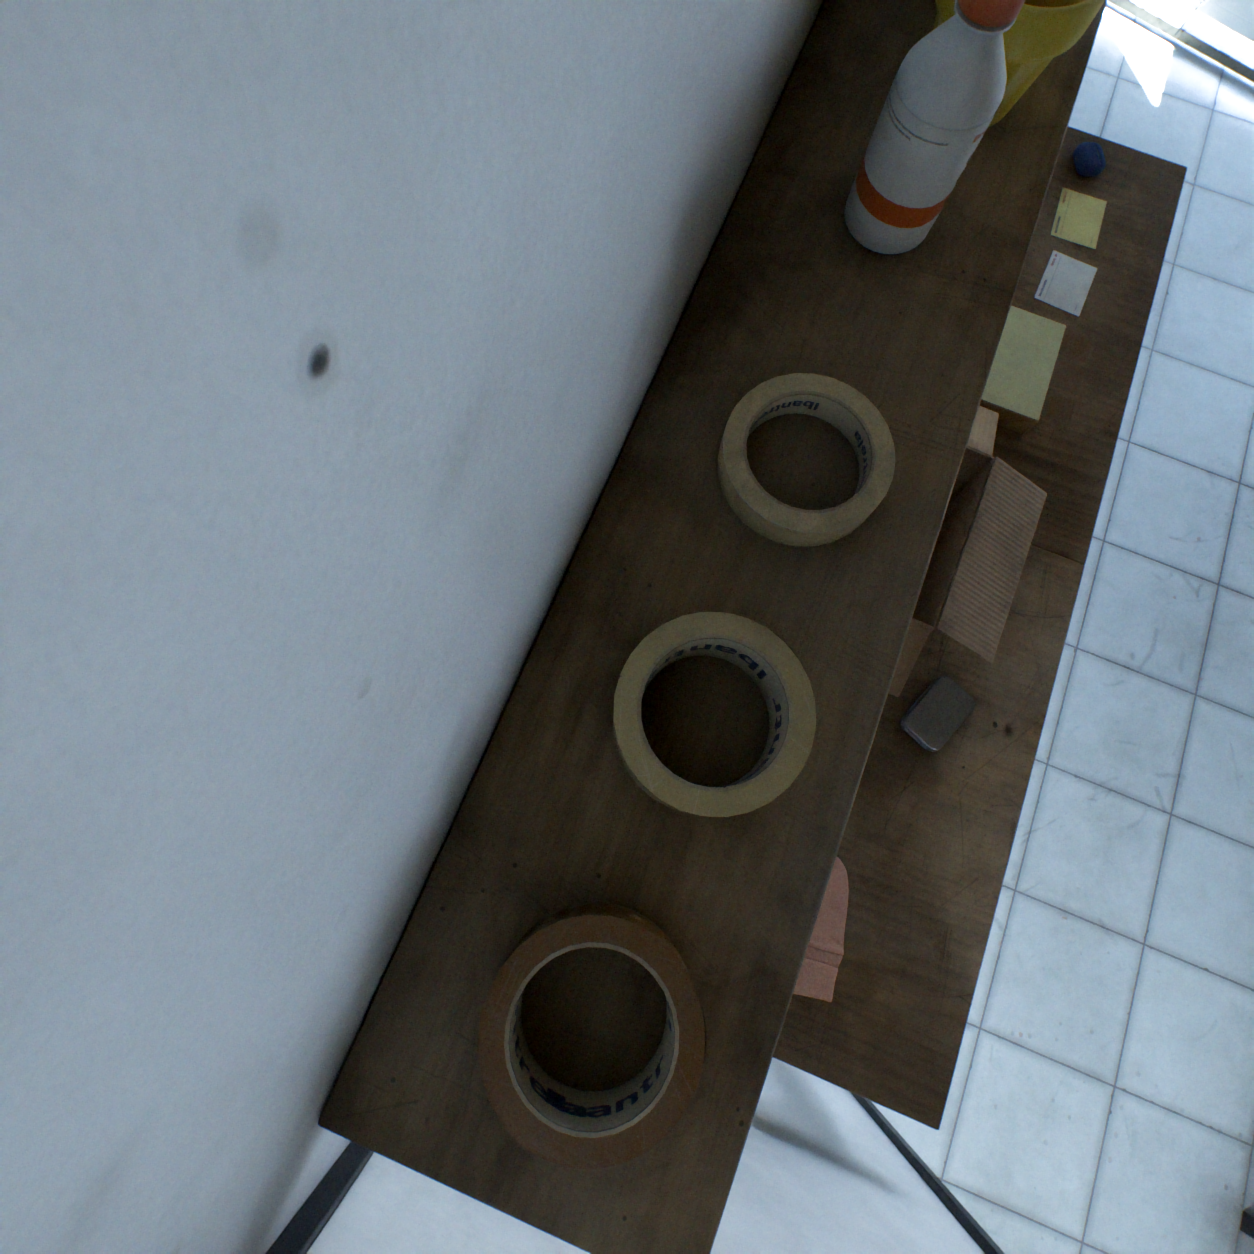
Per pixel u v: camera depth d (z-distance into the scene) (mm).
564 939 344
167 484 106
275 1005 239
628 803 406
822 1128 978
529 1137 323
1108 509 2016
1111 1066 1669
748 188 513
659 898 395
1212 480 2048
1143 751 1852
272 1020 242
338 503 154
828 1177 816
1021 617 1027
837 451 464
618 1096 358
